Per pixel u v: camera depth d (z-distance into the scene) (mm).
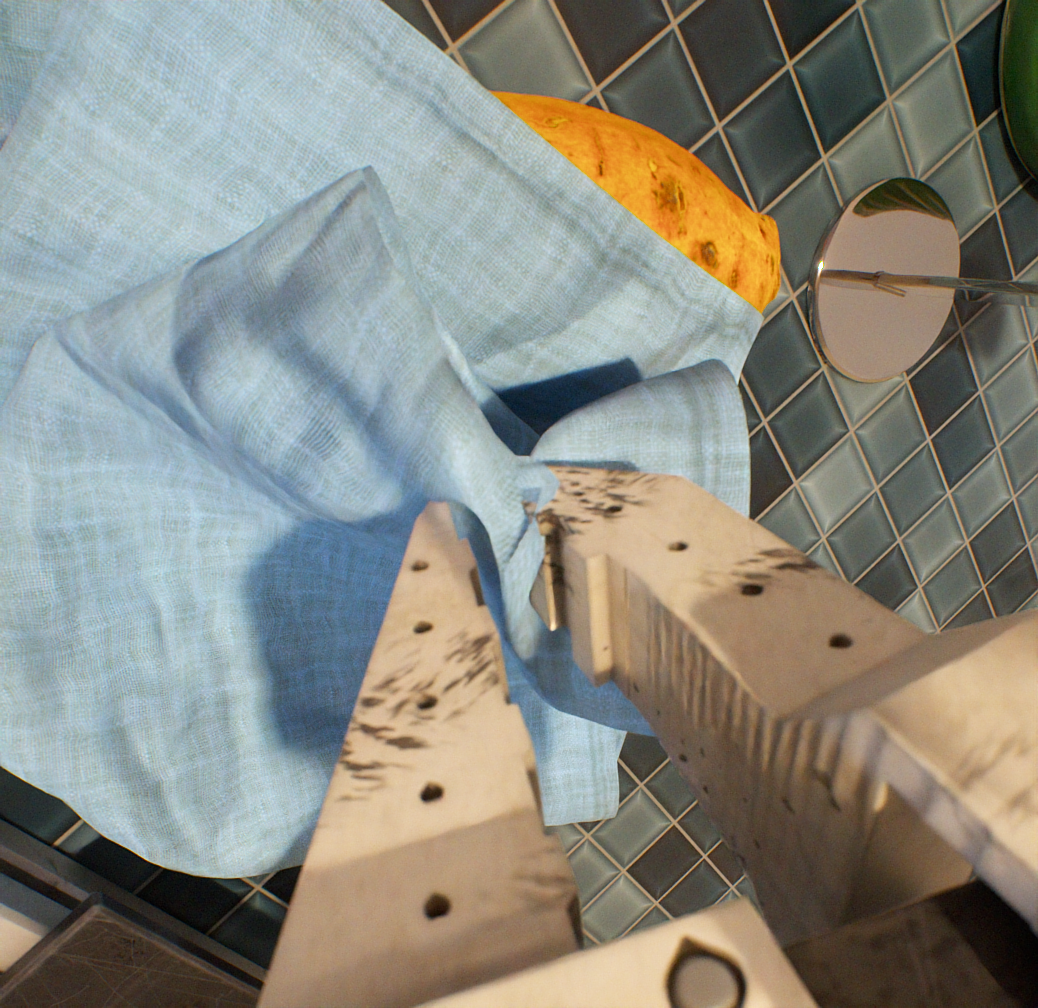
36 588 150
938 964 52
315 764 206
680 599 81
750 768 76
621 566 86
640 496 95
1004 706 55
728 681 74
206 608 179
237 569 179
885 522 275
